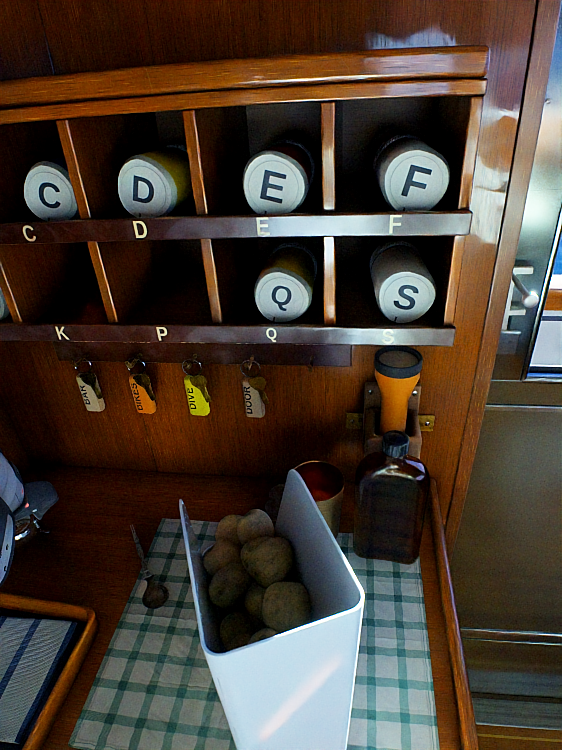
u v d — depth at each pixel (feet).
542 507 2.903
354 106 1.641
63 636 1.920
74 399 2.591
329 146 1.157
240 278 1.673
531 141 1.643
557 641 3.658
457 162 1.198
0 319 1.639
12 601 2.033
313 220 1.234
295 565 1.640
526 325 2.279
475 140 1.108
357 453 2.541
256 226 1.262
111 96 1.155
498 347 2.261
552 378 2.411
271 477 2.719
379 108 1.635
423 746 1.567
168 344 2.255
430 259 1.616
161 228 1.297
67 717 1.698
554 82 1.736
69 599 2.114
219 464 2.716
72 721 1.686
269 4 1.535
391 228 1.220
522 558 3.176
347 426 2.429
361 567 2.181
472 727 1.543
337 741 1.369
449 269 1.289
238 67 1.085
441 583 2.022
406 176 1.206
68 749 1.608
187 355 2.276
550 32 1.465
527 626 3.592
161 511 2.536
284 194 1.263
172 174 1.319
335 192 1.218
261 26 1.572
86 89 1.148
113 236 1.327
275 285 1.422
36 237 1.357
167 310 1.638
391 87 1.069
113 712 1.707
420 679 1.754
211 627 1.324
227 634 1.720
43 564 2.279
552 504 2.879
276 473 2.697
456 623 1.854
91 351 2.335
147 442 2.695
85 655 1.869
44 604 1.997
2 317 1.626
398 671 1.784
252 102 1.122
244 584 1.682
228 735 1.628
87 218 1.334
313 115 1.673
